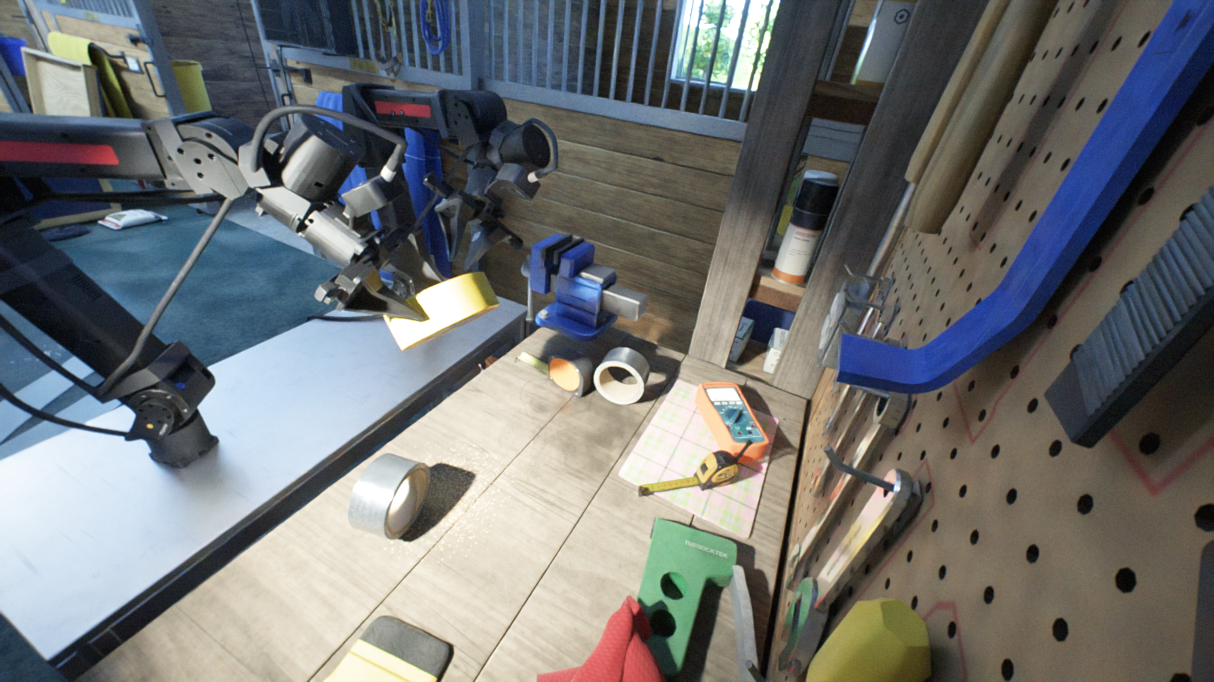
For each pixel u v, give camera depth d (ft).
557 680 1.446
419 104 2.196
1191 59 0.444
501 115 2.163
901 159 2.293
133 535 1.697
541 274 3.002
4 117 1.299
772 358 3.439
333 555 1.770
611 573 1.833
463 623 1.619
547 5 13.549
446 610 1.649
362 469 2.123
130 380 1.709
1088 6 0.811
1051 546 0.449
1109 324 0.392
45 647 1.384
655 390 2.875
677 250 6.123
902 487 0.762
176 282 1.657
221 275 9.069
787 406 2.887
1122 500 0.390
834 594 0.926
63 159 1.328
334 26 6.519
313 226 1.529
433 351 2.872
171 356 1.818
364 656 1.483
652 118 5.499
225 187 1.413
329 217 1.542
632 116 5.602
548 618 1.663
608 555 1.897
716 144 5.311
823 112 2.465
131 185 12.677
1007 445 0.579
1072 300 0.555
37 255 1.513
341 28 6.612
